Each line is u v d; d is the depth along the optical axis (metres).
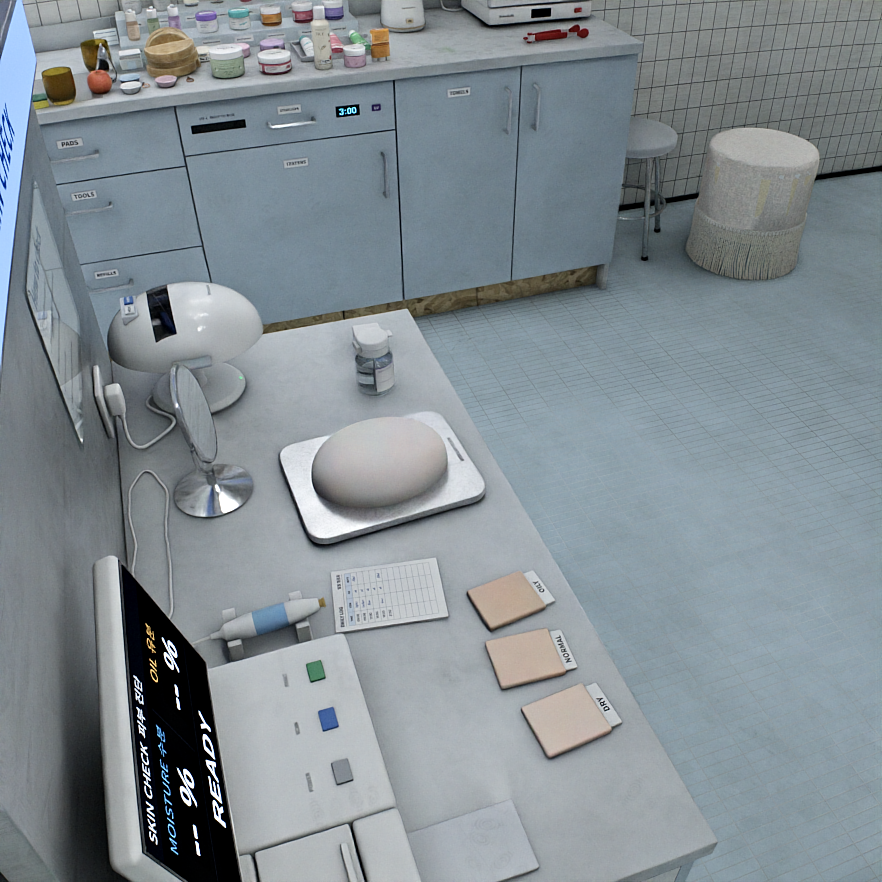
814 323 3.085
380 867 0.840
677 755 1.813
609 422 2.660
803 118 3.792
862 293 3.245
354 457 1.274
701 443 2.582
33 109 1.280
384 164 2.619
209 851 0.753
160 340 1.361
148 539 1.259
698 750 1.822
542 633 1.116
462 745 1.007
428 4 2.969
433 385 1.544
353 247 2.797
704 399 2.747
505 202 2.878
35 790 0.559
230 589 1.186
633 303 3.194
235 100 2.399
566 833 0.927
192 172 2.483
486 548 1.241
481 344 2.993
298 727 0.957
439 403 1.503
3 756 0.513
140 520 1.288
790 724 1.866
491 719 1.032
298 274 2.793
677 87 3.497
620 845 0.916
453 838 0.918
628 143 3.179
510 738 1.013
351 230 2.758
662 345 2.982
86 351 1.312
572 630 1.131
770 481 2.455
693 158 3.737
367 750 0.935
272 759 0.928
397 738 1.014
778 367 2.879
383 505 1.282
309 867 0.840
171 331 1.362
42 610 0.697
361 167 2.639
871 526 2.318
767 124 3.751
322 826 0.873
